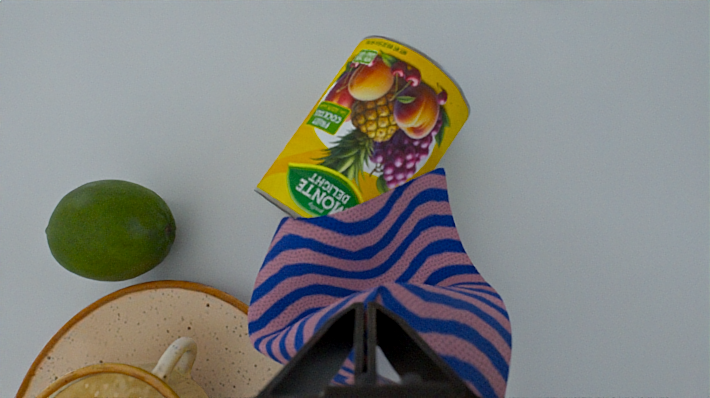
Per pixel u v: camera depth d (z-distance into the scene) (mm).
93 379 223
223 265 280
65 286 292
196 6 333
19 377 281
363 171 206
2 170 322
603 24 283
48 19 350
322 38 310
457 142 278
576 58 280
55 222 235
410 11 305
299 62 308
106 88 326
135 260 242
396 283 153
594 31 283
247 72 312
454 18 299
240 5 327
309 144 213
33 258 301
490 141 275
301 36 313
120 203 239
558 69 280
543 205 261
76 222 230
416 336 122
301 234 203
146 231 242
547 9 291
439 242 237
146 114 316
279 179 212
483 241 261
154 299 268
